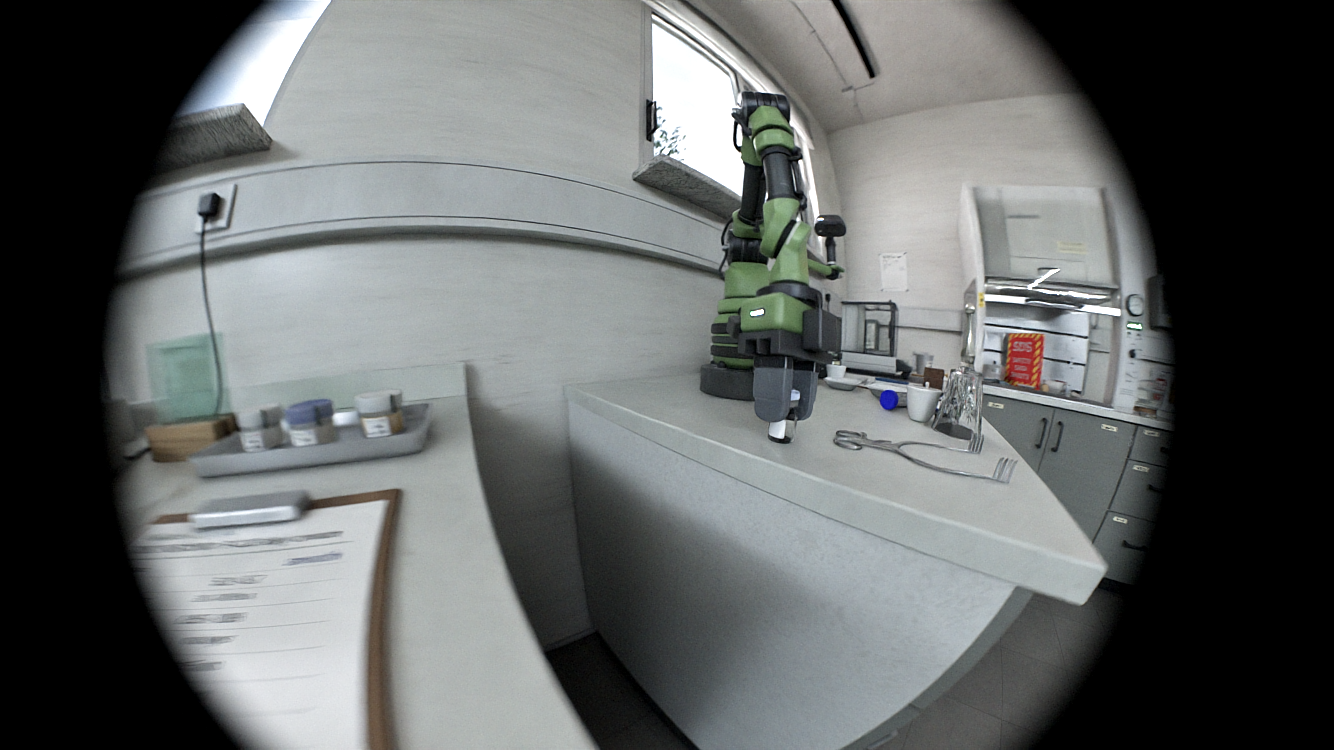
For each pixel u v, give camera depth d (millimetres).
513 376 536
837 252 1586
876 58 591
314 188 199
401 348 396
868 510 142
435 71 265
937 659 73
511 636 66
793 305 215
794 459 213
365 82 187
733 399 453
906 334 1436
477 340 482
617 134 555
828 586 167
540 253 523
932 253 1150
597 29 416
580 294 592
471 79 318
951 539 90
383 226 302
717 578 275
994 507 85
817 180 1335
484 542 113
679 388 550
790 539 202
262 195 134
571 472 644
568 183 480
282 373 248
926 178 1002
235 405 168
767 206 235
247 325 186
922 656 84
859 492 150
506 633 67
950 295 1106
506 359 522
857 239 1612
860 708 106
